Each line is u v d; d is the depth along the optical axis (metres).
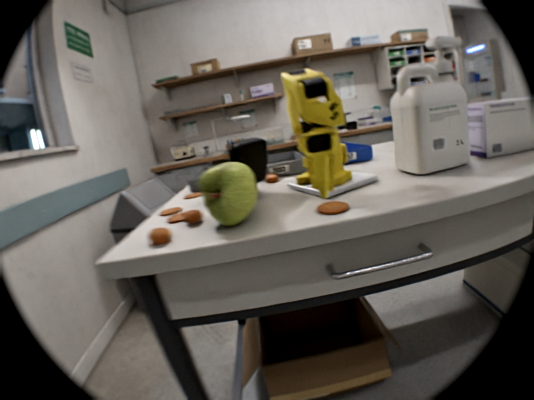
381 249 0.382
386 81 2.332
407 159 0.478
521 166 0.382
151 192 1.513
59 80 1.326
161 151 2.596
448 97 0.426
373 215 0.335
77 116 1.455
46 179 1.141
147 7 2.278
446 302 0.906
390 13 2.377
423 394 0.577
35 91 1.281
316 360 0.616
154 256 0.337
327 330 0.913
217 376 1.022
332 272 0.360
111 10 2.018
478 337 0.693
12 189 0.922
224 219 0.374
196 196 0.640
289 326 0.897
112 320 1.388
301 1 2.339
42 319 0.913
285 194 0.513
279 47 2.426
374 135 2.010
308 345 0.868
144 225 0.481
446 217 0.340
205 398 0.451
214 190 0.385
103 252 1.487
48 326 0.934
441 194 0.351
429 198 0.347
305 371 0.610
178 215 0.487
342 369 0.608
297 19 2.375
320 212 0.373
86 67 1.594
